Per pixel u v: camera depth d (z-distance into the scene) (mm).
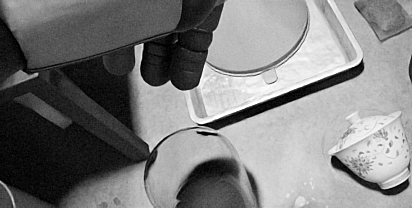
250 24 564
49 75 397
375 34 573
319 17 613
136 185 590
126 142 540
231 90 606
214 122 595
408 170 450
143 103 654
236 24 567
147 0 88
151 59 176
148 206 569
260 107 581
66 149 663
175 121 618
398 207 465
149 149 611
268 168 537
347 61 564
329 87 560
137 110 651
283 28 577
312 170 517
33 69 83
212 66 630
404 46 551
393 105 520
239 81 609
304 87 565
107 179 611
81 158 645
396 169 434
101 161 630
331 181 503
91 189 613
